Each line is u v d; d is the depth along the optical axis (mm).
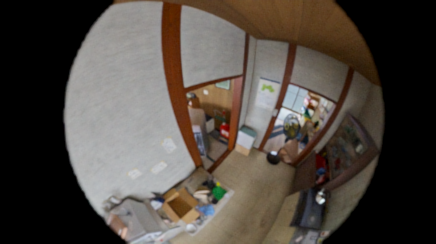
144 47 277
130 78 291
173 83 510
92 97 135
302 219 377
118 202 212
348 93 541
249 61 1216
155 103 465
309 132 1764
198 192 740
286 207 834
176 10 263
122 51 194
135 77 312
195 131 1531
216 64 748
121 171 316
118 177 288
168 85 488
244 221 887
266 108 1611
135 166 419
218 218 946
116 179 270
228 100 2104
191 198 727
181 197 770
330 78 698
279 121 3305
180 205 682
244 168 1817
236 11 390
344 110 663
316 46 545
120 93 270
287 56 990
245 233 685
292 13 240
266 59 1216
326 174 721
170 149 675
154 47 319
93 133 158
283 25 446
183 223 504
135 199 394
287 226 462
